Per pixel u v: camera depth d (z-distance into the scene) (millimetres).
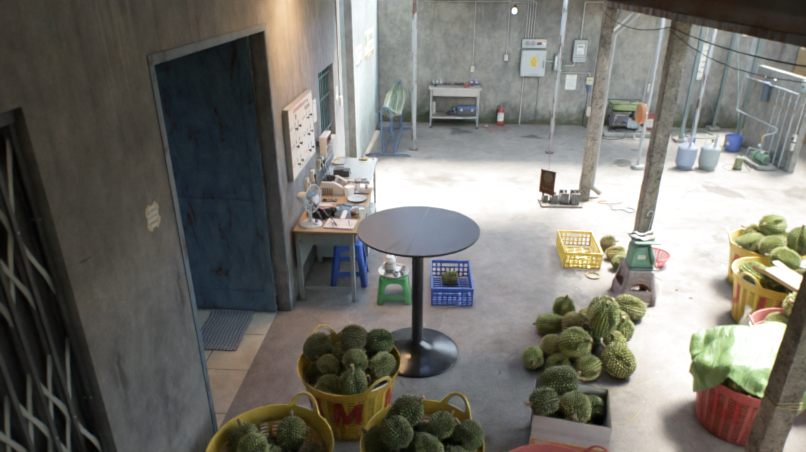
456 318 5324
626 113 11204
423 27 11533
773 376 3308
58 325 2221
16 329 1956
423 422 3355
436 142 10854
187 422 3228
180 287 3089
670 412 4200
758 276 4931
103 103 2340
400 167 9444
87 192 2252
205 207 4990
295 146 5218
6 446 1951
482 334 5091
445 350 4807
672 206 7937
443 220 4513
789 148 9219
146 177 2699
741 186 8710
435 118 12287
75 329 2255
